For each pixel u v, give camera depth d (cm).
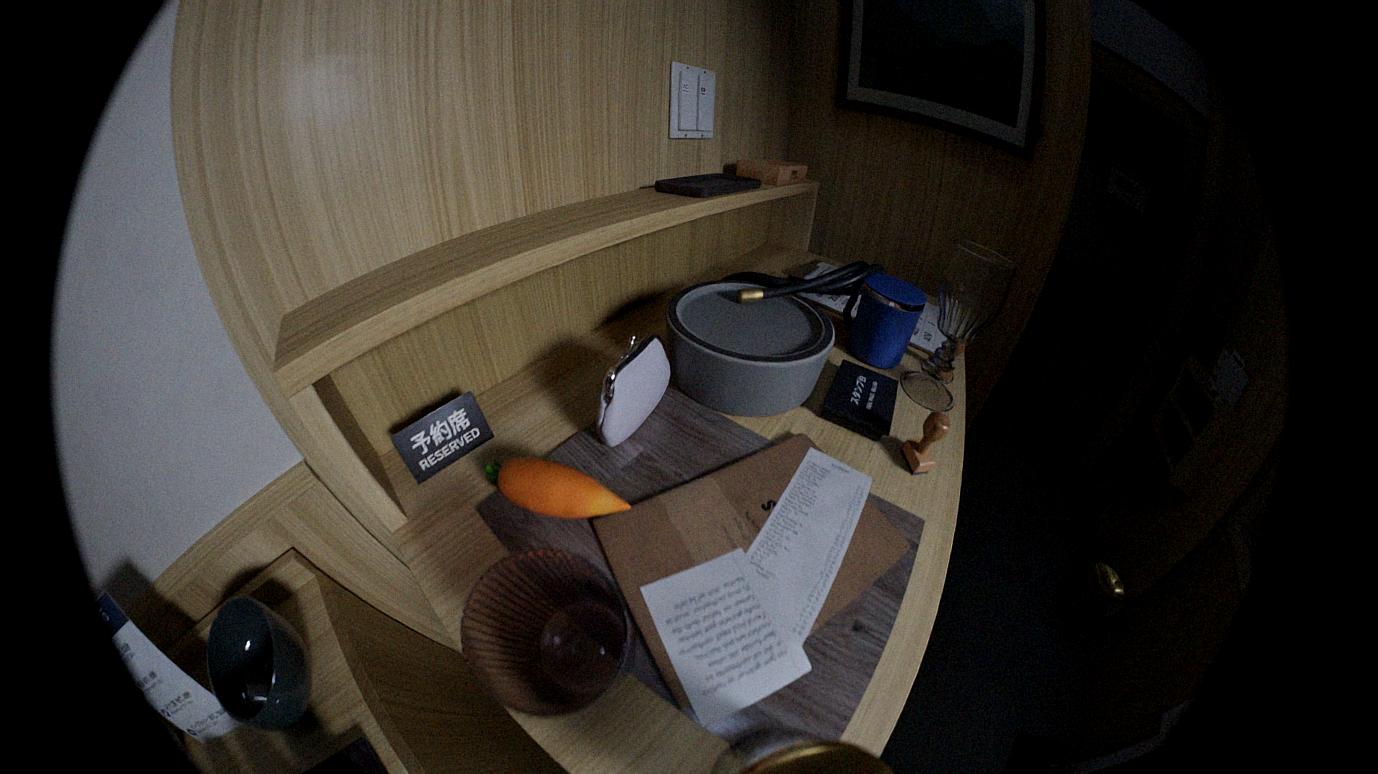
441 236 29.4
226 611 10.5
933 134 54.9
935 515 25.2
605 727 14.1
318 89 13.7
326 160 17.4
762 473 29.2
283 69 10.1
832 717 13.7
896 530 23.9
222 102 6.9
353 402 25.1
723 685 15.9
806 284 40.2
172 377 9.8
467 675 44.1
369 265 24.6
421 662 33.0
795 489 27.7
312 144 15.7
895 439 32.8
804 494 27.3
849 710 13.9
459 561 21.9
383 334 18.3
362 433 25.7
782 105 68.9
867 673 15.7
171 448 9.7
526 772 26.7
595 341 46.2
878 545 23.0
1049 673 50.1
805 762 7.2
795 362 31.1
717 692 15.6
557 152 35.5
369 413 26.8
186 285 9.9
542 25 25.7
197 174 7.8
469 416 30.5
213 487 14.1
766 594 20.7
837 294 55.8
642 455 31.1
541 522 25.2
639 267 51.0
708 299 42.4
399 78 18.8
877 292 38.2
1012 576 89.0
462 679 40.7
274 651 10.6
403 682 24.3
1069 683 41.5
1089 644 48.7
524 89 28.6
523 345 40.0
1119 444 88.3
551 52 28.3
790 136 76.3
